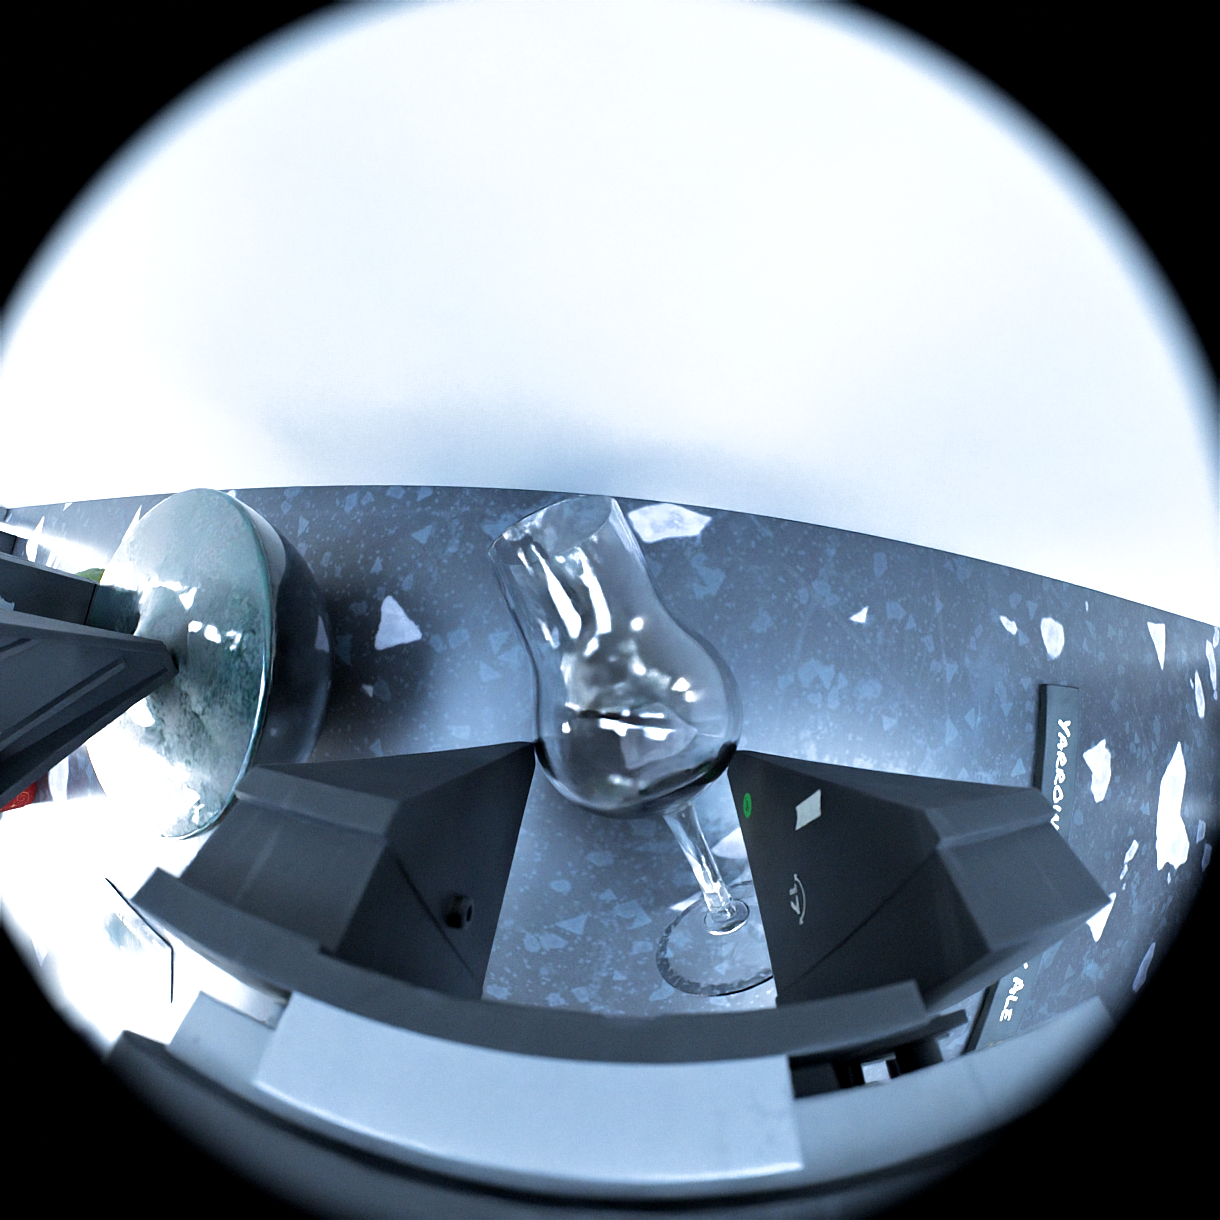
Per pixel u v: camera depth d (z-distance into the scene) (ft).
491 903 0.258
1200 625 0.479
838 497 0.477
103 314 0.195
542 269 0.232
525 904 0.481
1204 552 0.275
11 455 0.401
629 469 0.504
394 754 0.528
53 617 0.302
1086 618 0.512
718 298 0.239
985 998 0.388
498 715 0.534
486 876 0.249
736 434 0.398
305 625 0.378
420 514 0.596
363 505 0.605
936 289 0.176
